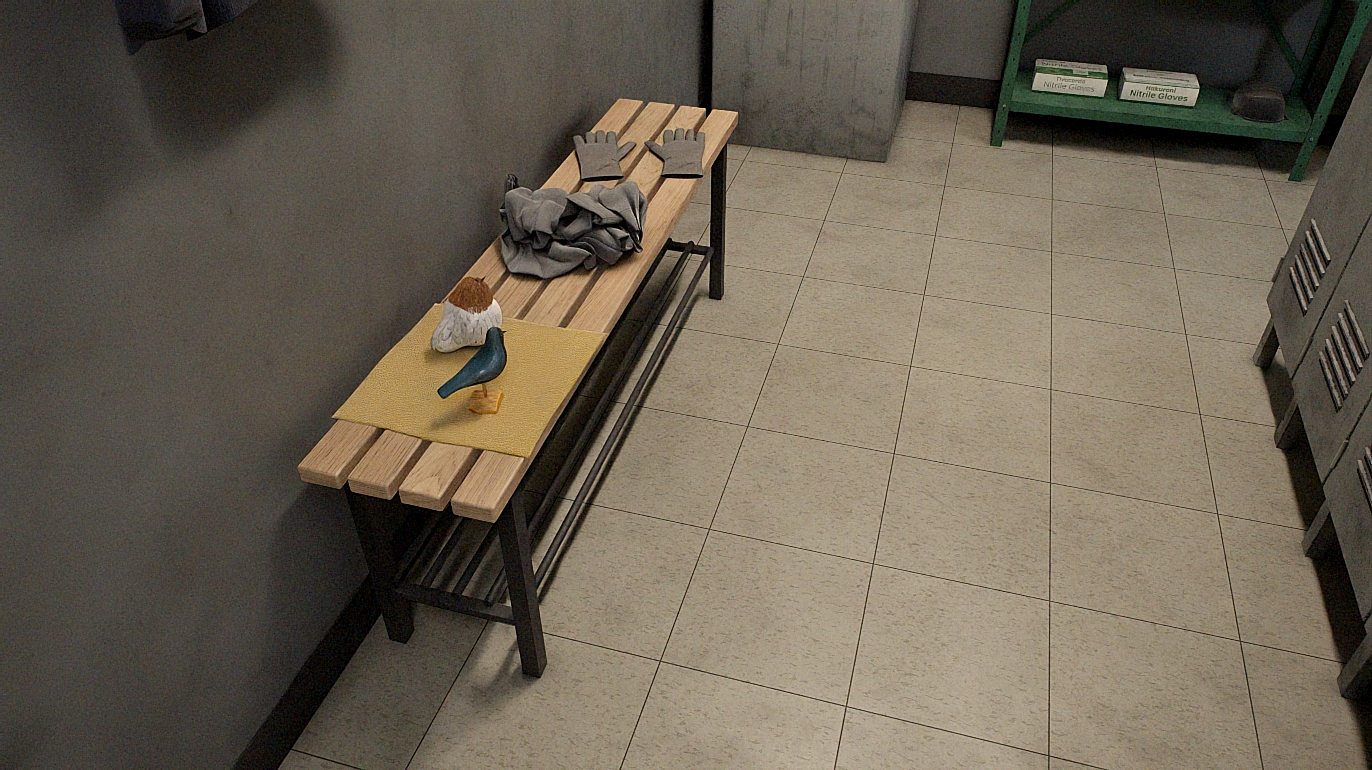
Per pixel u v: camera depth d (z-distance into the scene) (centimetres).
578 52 210.9
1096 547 180.7
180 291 111.2
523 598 146.8
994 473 196.0
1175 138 318.0
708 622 167.5
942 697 156.0
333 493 148.7
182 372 113.7
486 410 139.8
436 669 160.1
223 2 99.0
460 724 152.3
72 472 101.0
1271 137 289.3
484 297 148.5
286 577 140.7
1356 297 170.9
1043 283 250.5
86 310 99.2
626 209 171.3
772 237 268.5
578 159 204.2
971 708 154.5
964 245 265.2
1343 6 290.3
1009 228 272.4
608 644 163.9
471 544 181.3
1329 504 166.9
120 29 90.3
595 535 183.0
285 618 142.2
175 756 124.2
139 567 112.5
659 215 185.6
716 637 165.0
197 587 122.6
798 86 296.8
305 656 149.0
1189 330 234.4
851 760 147.6
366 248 145.8
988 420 208.7
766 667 160.4
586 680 158.5
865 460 199.0
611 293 164.8
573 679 158.6
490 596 153.1
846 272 254.6
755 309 241.3
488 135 177.3
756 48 293.4
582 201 167.5
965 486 193.2
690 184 195.5
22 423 94.3
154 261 106.7
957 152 309.9
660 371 221.9
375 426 138.2
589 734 150.9
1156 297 245.5
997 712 153.9
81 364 99.7
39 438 96.4
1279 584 174.0
